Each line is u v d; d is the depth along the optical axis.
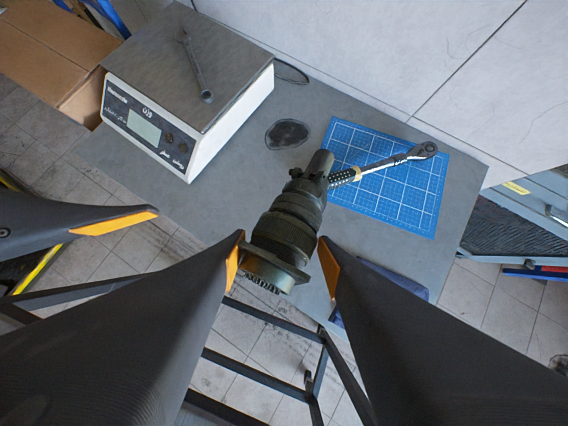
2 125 1.444
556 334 1.092
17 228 0.078
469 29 0.279
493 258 0.970
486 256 0.989
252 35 0.492
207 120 0.346
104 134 0.451
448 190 0.416
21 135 1.422
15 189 1.272
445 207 0.406
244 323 1.110
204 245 1.221
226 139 0.424
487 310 1.125
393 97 0.426
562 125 0.309
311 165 0.115
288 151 0.440
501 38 0.269
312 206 0.092
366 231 0.394
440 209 0.405
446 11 0.277
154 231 1.243
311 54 0.447
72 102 0.444
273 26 0.441
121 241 1.227
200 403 0.348
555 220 0.569
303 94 0.479
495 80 0.310
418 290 0.352
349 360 1.064
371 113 0.465
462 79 0.332
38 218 0.080
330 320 0.352
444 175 0.421
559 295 1.144
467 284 1.161
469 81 0.329
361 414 0.508
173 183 0.421
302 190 0.097
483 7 0.255
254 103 0.434
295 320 1.114
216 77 0.370
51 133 1.425
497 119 0.353
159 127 0.382
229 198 0.412
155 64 0.379
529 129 0.338
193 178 0.406
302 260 0.085
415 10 0.294
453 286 1.158
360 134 0.447
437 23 0.292
